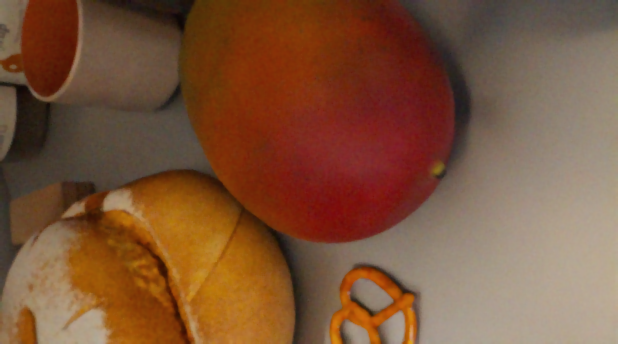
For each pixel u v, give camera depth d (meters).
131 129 0.408
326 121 0.181
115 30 0.316
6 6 0.374
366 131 0.181
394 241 0.265
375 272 0.266
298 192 0.192
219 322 0.264
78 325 0.263
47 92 0.343
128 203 0.312
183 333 0.285
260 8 0.194
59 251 0.285
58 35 0.365
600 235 0.208
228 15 0.202
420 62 0.191
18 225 0.467
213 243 0.276
